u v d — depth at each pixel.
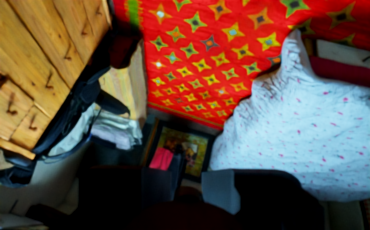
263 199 0.077
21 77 0.775
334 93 0.906
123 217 0.078
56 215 1.725
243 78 1.590
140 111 1.922
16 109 0.781
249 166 1.944
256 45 1.291
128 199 0.091
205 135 2.685
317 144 1.341
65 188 2.263
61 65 0.999
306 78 0.926
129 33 1.515
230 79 1.643
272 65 1.395
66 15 0.943
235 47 1.352
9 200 1.473
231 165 2.080
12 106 0.759
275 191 0.083
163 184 0.132
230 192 0.095
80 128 1.743
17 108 0.784
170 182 0.154
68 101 1.230
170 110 2.420
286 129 1.247
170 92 2.071
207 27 1.279
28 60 0.786
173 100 2.194
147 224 0.057
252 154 1.669
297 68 0.977
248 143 1.648
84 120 1.782
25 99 0.810
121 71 1.279
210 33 1.312
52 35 0.885
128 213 0.087
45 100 0.941
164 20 1.325
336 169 1.504
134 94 1.627
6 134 0.767
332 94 0.909
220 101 1.958
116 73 1.289
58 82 0.998
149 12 1.304
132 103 1.662
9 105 0.745
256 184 0.088
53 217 1.703
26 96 0.811
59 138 1.301
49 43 0.881
